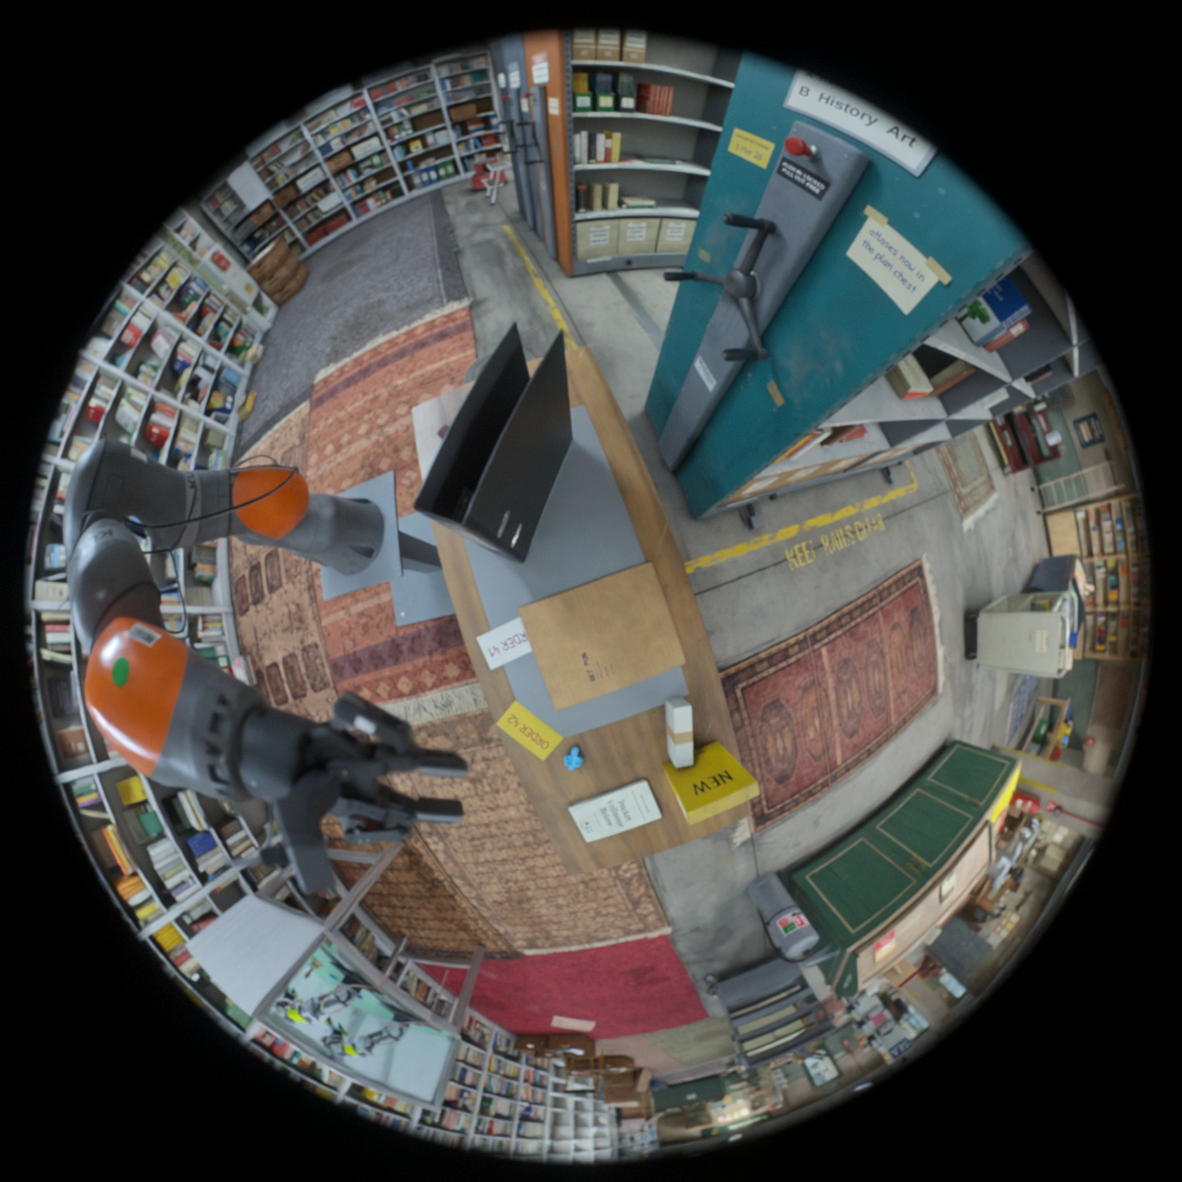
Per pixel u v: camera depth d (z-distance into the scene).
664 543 0.635
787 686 1.377
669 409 1.165
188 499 0.218
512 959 1.289
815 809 1.355
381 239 1.506
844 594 1.399
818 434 0.704
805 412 0.524
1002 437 1.278
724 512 1.408
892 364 0.284
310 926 0.485
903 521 1.420
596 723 0.620
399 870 1.320
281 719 0.148
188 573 1.089
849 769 1.360
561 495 0.636
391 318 1.447
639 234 1.159
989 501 1.450
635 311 1.449
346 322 1.450
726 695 1.375
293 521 0.468
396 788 1.345
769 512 1.410
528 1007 1.253
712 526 1.405
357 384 1.424
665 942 1.310
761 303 0.420
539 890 1.328
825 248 0.223
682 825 0.613
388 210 1.550
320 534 0.603
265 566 1.380
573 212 0.929
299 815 0.098
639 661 0.620
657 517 0.636
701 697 0.624
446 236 1.491
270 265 0.893
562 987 1.278
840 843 1.308
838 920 0.749
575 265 1.353
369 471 1.402
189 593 1.074
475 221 1.505
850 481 1.423
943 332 0.190
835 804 1.355
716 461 0.998
